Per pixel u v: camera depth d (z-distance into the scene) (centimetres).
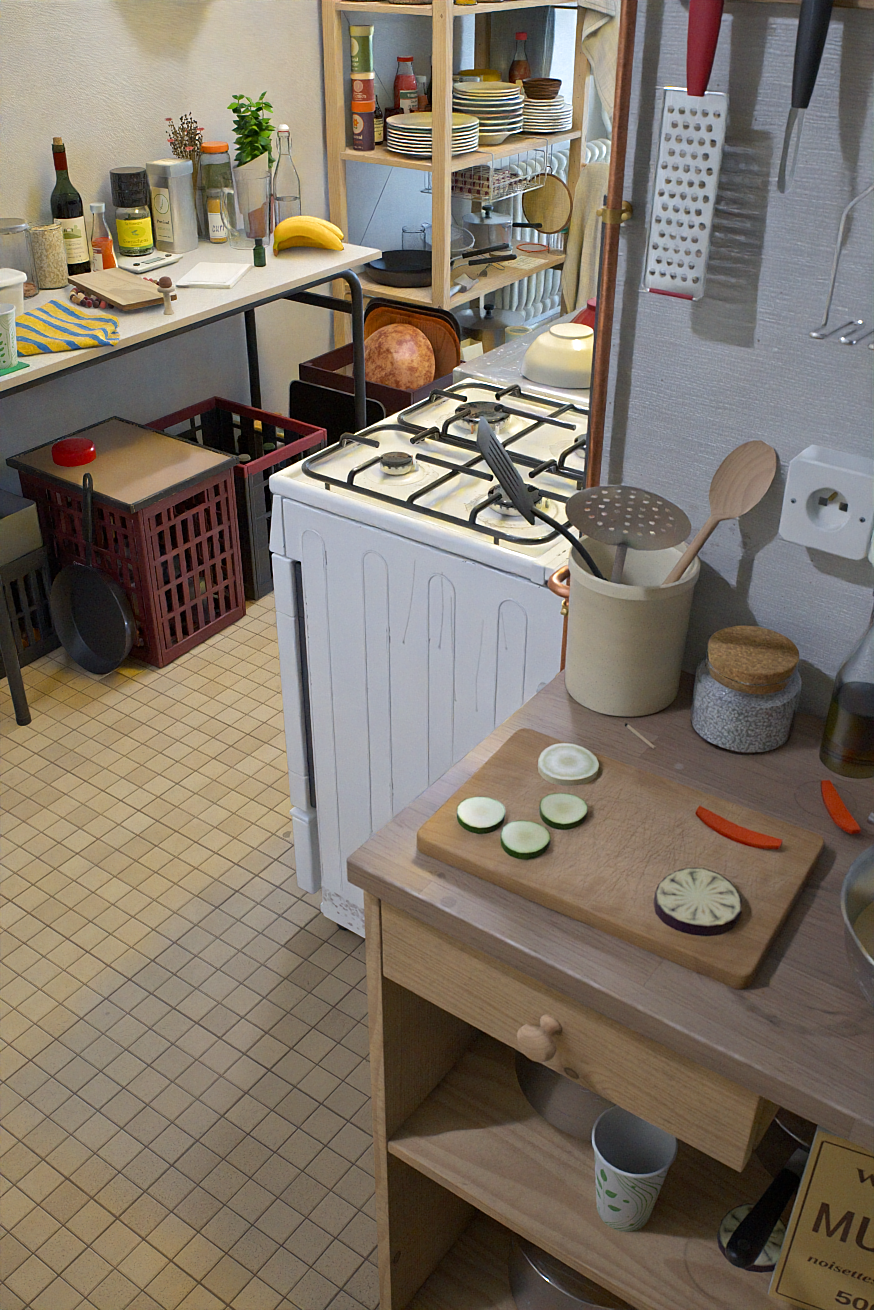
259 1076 186.8
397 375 341.6
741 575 120.6
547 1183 120.6
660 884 96.9
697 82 97.4
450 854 102.0
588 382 199.0
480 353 377.4
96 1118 180.1
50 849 230.4
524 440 183.7
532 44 377.9
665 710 122.0
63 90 274.2
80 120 280.6
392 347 342.2
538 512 116.2
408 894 100.5
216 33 304.6
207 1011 197.6
